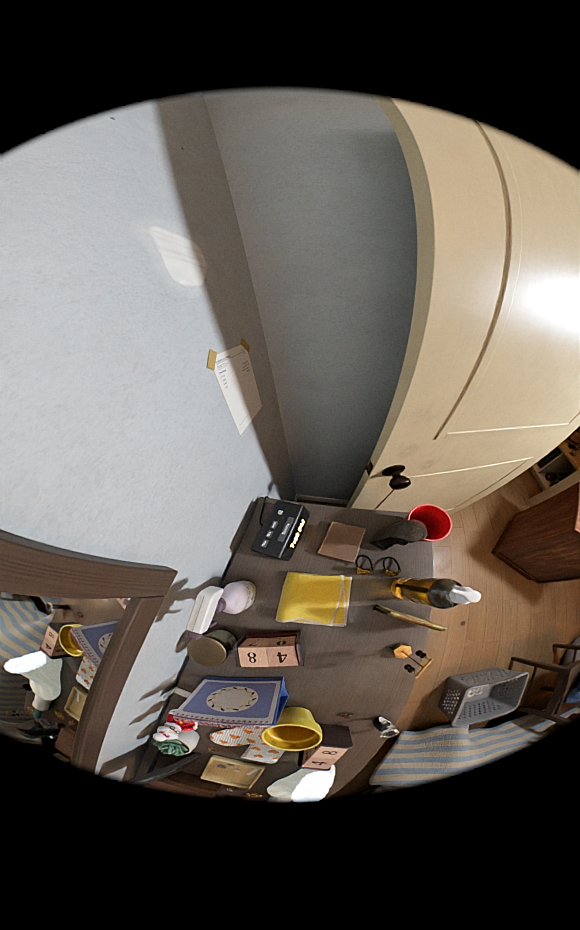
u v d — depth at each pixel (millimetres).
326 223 182
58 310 78
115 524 160
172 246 129
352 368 490
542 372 190
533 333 140
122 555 161
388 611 224
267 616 294
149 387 190
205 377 281
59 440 111
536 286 80
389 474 464
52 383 97
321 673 166
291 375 558
